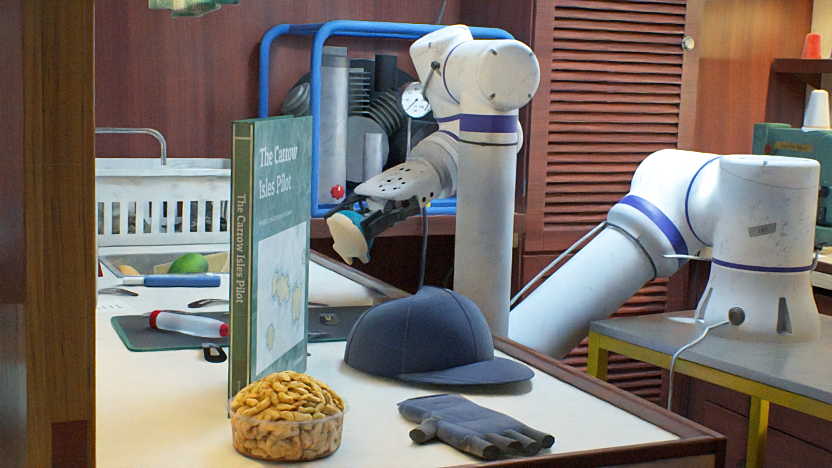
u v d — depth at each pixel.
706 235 1.970
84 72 0.776
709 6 3.084
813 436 2.432
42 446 0.789
